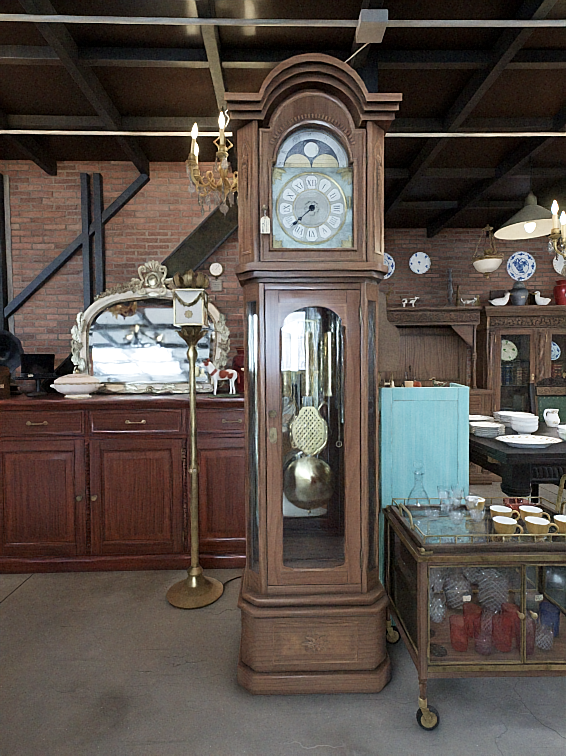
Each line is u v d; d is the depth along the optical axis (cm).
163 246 285.4
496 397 401.8
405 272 429.5
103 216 279.2
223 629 179.2
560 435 203.3
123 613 191.5
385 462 175.0
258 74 199.0
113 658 162.7
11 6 161.9
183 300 195.1
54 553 230.6
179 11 163.8
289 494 166.3
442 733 129.2
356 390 145.3
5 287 281.3
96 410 228.6
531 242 431.7
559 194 321.1
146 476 230.5
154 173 283.7
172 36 176.1
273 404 144.8
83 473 229.5
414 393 174.4
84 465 229.4
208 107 224.1
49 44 167.4
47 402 225.4
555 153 278.1
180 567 231.0
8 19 153.2
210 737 128.3
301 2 160.1
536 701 141.3
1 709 140.0
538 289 433.5
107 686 148.8
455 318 400.8
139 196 283.8
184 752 123.6
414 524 139.4
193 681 150.5
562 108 229.0
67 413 228.0
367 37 158.6
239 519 232.4
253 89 209.7
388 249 428.4
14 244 283.0
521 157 265.7
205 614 190.0
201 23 154.7
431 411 174.9
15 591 211.5
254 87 208.2
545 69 198.5
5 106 223.3
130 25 170.5
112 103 219.1
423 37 177.8
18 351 251.9
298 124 138.8
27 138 248.6
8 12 164.6
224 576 223.3
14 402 225.0
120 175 283.2
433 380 407.6
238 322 288.3
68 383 231.2
